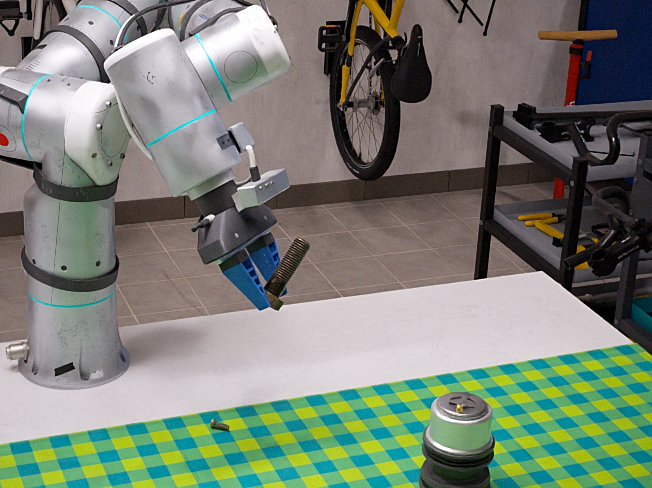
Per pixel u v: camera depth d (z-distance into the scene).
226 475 1.688
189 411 1.830
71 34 1.867
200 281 4.059
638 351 2.054
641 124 3.241
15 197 4.271
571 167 2.909
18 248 4.220
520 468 1.735
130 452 1.727
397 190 4.775
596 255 2.537
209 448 1.744
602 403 1.901
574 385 1.946
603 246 2.762
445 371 1.969
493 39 4.691
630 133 3.172
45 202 1.780
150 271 4.108
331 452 1.750
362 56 4.264
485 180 3.232
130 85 1.623
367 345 2.033
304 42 4.431
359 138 4.335
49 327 1.852
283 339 2.038
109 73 1.641
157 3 2.015
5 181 4.238
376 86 4.594
